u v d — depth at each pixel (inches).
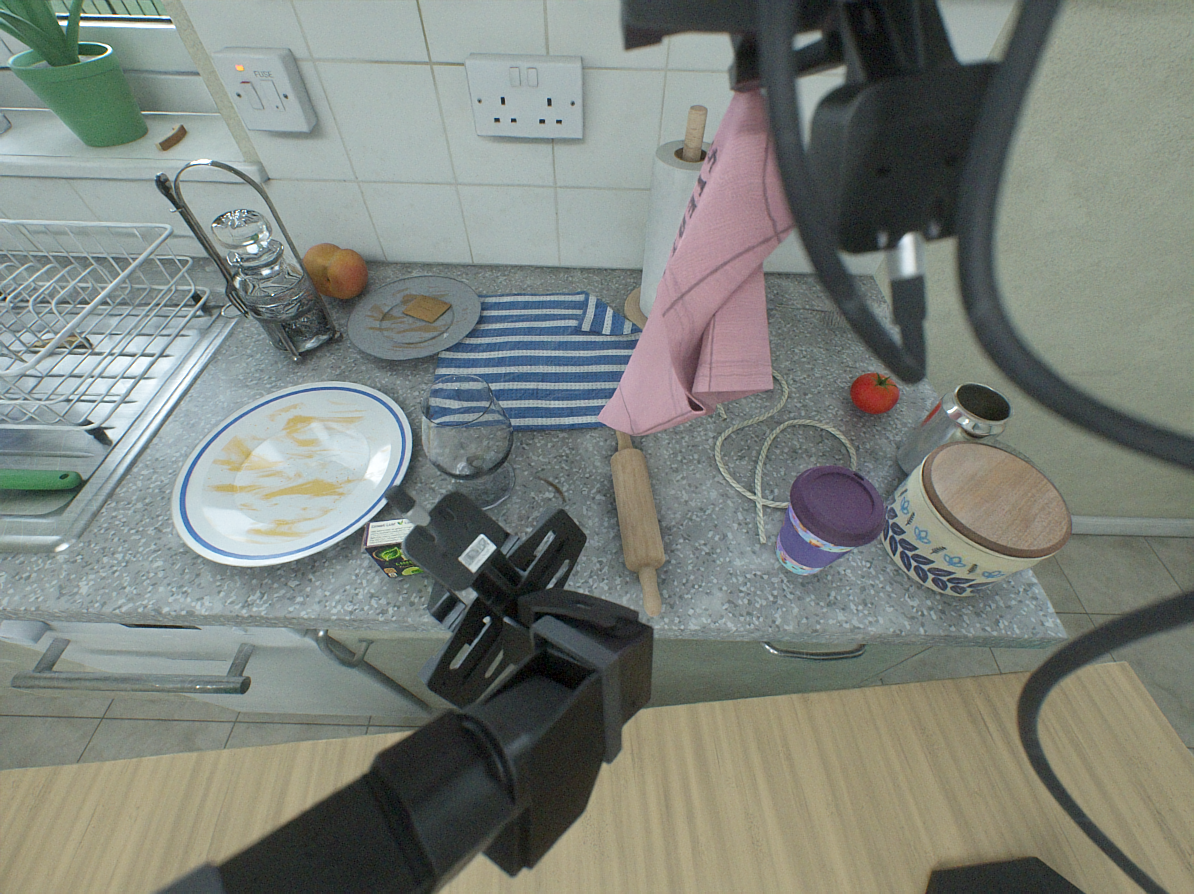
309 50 24.54
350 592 19.75
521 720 8.31
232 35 24.13
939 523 18.40
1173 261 32.87
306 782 16.79
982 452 19.60
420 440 24.52
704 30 6.63
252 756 17.22
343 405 25.08
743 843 16.00
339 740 17.56
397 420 24.24
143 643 26.52
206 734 47.13
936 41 5.60
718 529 21.77
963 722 18.25
